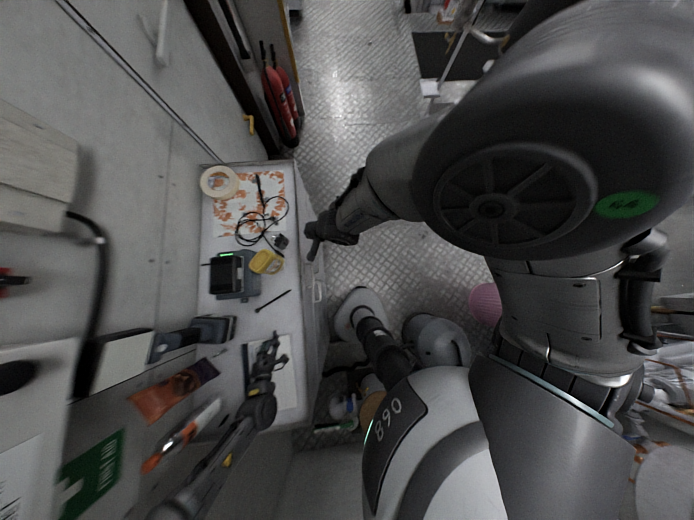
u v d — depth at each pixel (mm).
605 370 121
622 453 127
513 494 131
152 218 461
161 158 503
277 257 517
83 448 307
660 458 631
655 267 76
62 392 214
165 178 509
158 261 466
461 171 71
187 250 559
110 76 401
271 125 1552
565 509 121
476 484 139
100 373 280
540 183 58
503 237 82
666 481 591
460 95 1963
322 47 1989
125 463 360
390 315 1489
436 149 72
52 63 316
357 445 1279
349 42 2023
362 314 995
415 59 2026
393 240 1612
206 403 483
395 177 112
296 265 611
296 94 1605
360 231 236
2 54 267
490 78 60
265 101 1456
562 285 97
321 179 1688
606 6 56
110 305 361
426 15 2166
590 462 126
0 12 268
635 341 110
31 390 194
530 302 122
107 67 397
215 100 932
